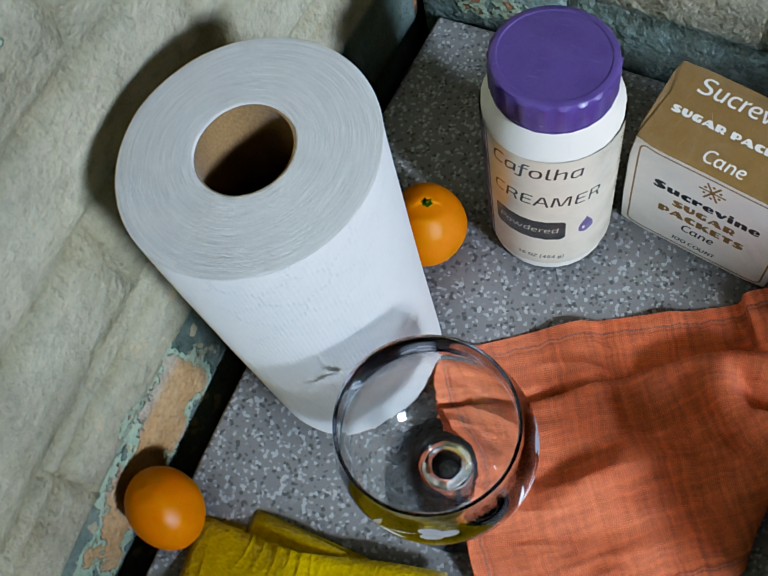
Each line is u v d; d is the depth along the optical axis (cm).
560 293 53.4
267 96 32.9
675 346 51.0
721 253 52.4
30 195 31.0
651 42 59.7
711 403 46.4
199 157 32.1
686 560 44.5
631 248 54.9
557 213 47.5
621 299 53.1
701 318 52.2
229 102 32.8
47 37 29.3
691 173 47.4
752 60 57.5
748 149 47.4
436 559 45.0
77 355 36.8
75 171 33.5
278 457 47.9
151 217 30.2
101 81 33.6
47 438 35.7
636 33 59.5
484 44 63.5
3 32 26.8
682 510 45.0
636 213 54.5
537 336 51.7
